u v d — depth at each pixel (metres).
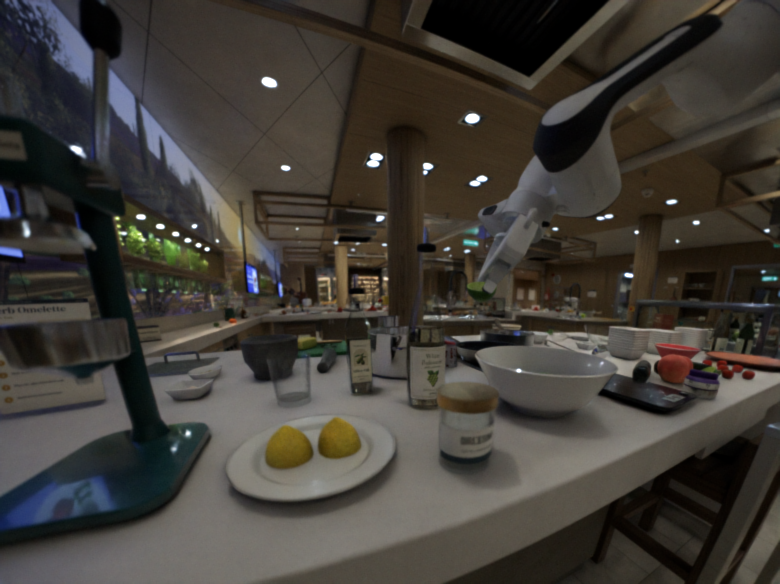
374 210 3.810
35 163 0.172
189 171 2.287
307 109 1.762
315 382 0.639
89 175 0.208
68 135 1.020
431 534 0.226
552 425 0.428
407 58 0.973
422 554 0.227
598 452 0.345
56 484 0.222
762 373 0.781
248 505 0.243
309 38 1.213
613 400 0.536
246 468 0.276
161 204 1.812
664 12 0.943
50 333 0.187
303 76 1.460
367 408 0.493
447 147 2.162
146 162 1.616
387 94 1.527
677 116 1.543
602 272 7.561
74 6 0.941
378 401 0.527
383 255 7.724
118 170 1.348
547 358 0.583
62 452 0.303
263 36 1.181
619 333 0.950
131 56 1.203
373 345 0.672
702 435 0.460
